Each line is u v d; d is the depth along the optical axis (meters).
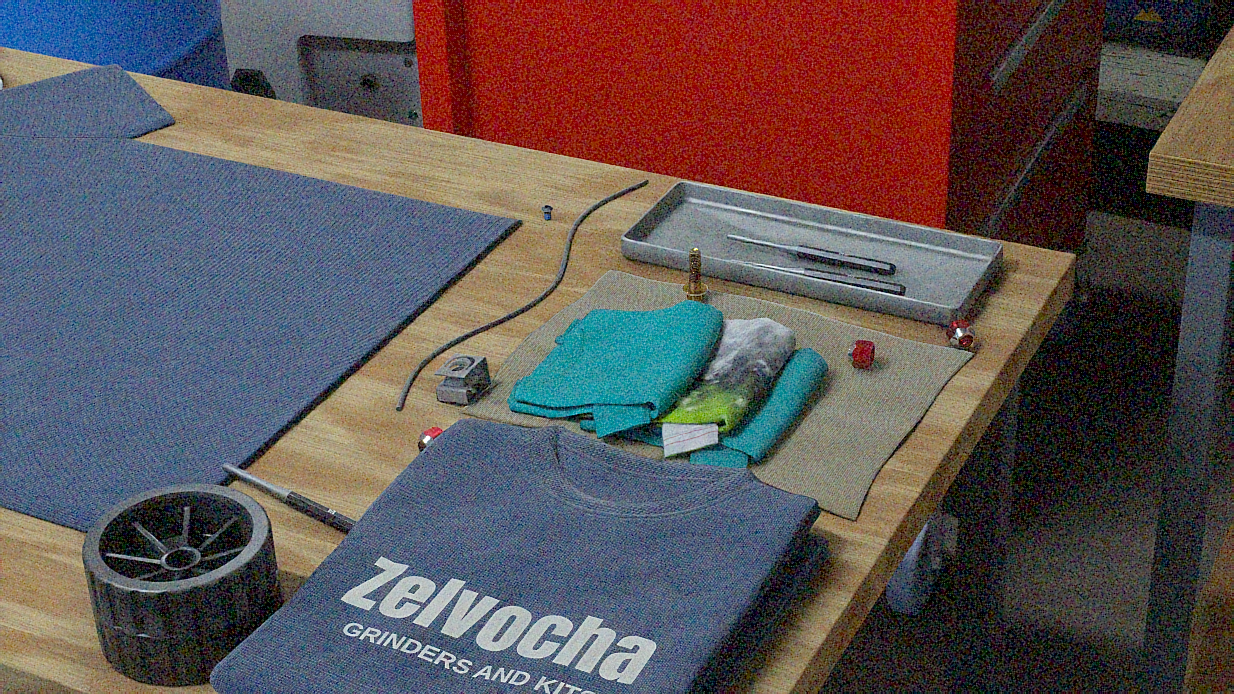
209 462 1.560
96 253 1.844
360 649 1.321
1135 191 3.671
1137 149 3.809
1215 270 1.840
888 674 2.603
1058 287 1.760
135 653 1.343
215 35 2.745
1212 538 2.817
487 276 1.796
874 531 1.470
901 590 2.629
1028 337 1.702
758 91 2.476
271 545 1.375
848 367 1.651
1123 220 3.582
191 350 1.699
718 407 1.554
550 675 1.292
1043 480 2.943
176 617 1.323
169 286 1.789
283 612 1.344
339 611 1.351
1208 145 1.783
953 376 1.637
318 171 1.977
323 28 3.780
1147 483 2.929
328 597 1.359
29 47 2.513
